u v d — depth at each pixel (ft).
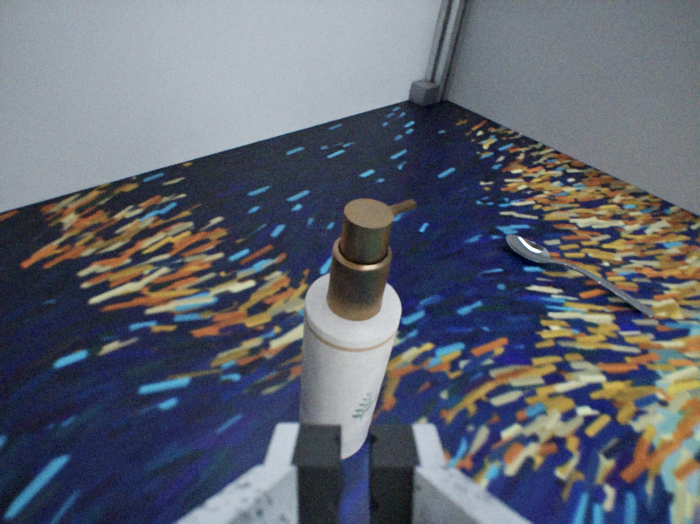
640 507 1.069
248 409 1.142
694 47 1.924
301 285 1.499
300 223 1.756
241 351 1.273
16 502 0.927
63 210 1.650
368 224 0.654
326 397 0.883
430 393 1.240
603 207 2.123
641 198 2.234
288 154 2.158
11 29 1.339
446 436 1.149
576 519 1.031
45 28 1.393
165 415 1.105
